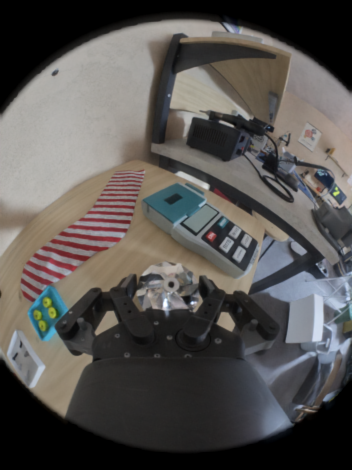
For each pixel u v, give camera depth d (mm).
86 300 70
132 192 237
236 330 814
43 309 83
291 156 487
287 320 883
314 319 576
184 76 172
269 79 123
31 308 70
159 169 319
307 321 637
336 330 710
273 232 625
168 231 190
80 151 184
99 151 227
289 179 360
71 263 134
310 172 1829
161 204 184
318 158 1486
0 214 64
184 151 312
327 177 1445
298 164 311
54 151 129
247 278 179
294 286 1139
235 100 521
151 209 183
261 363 620
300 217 246
